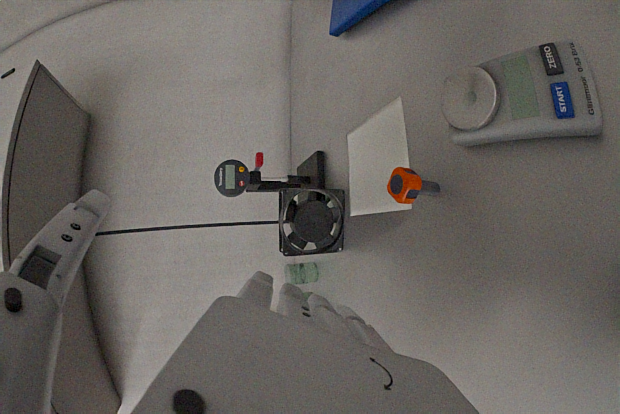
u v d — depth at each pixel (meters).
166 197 0.472
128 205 0.435
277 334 0.053
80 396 0.260
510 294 0.124
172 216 0.481
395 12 0.173
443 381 0.061
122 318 0.438
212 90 0.486
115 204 0.420
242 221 0.548
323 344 0.058
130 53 0.369
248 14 0.485
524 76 0.076
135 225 0.446
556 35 0.052
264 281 0.126
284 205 0.302
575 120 0.058
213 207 0.519
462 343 0.161
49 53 0.217
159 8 0.366
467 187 0.153
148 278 0.465
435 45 0.145
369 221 0.281
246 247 0.556
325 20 0.327
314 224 0.323
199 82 0.469
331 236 0.341
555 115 0.067
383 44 0.206
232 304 0.056
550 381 0.087
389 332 0.254
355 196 0.305
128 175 0.428
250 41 0.503
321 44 0.355
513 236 0.121
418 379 0.058
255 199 0.557
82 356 0.317
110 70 0.354
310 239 0.325
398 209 0.230
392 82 0.209
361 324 0.120
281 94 0.557
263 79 0.534
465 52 0.122
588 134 0.058
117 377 0.425
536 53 0.062
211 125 0.497
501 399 0.119
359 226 0.303
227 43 0.479
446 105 0.129
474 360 0.149
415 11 0.149
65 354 0.258
